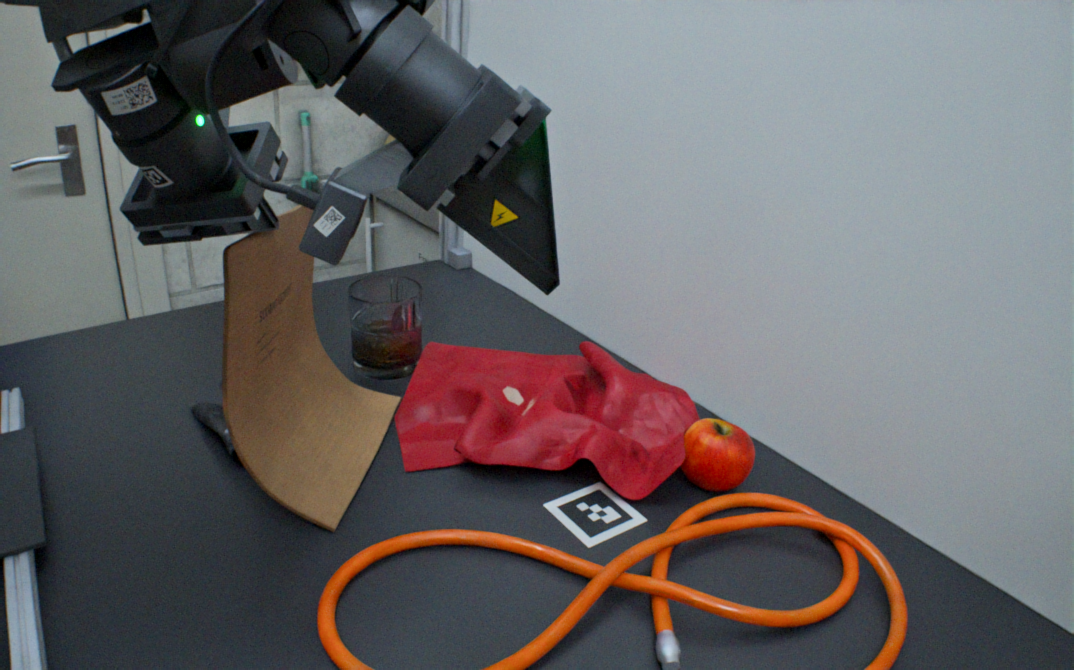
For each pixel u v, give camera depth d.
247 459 0.567
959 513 0.557
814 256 0.634
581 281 0.928
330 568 0.541
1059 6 0.416
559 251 0.953
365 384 0.802
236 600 0.502
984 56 0.468
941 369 0.551
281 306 0.633
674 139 0.745
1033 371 0.486
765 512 0.628
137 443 0.669
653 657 0.478
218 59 0.370
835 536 0.583
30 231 1.350
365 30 0.331
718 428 0.652
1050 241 0.459
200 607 0.492
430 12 1.650
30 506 0.532
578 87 0.852
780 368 0.693
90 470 0.623
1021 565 0.515
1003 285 0.495
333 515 0.589
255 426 0.591
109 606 0.481
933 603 0.522
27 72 1.237
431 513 0.610
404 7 0.374
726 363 0.751
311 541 0.567
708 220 0.731
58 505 0.574
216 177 0.455
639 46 0.755
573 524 0.606
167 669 0.438
